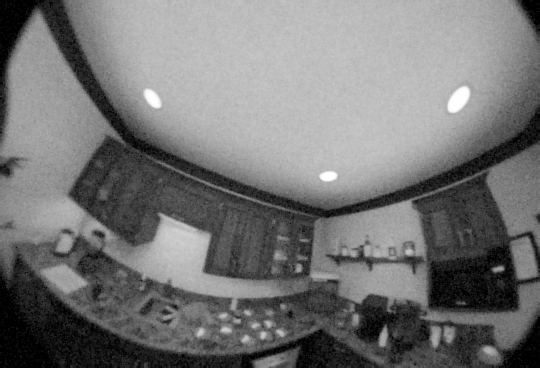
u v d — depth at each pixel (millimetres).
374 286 656
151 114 470
